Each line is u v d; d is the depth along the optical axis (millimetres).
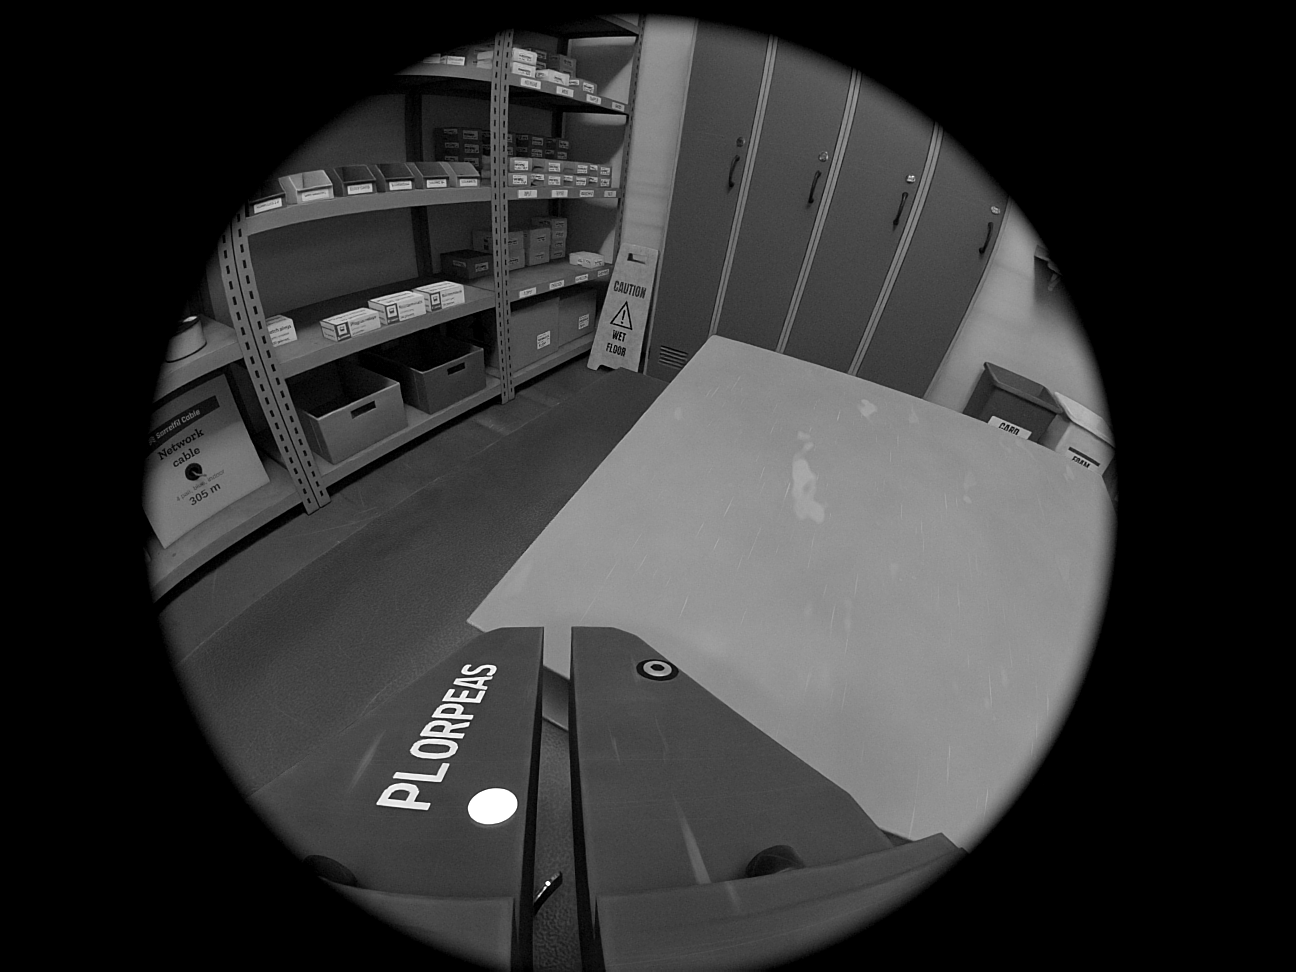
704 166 1469
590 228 2255
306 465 1159
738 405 262
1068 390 1550
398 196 1065
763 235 1510
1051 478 238
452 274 1741
